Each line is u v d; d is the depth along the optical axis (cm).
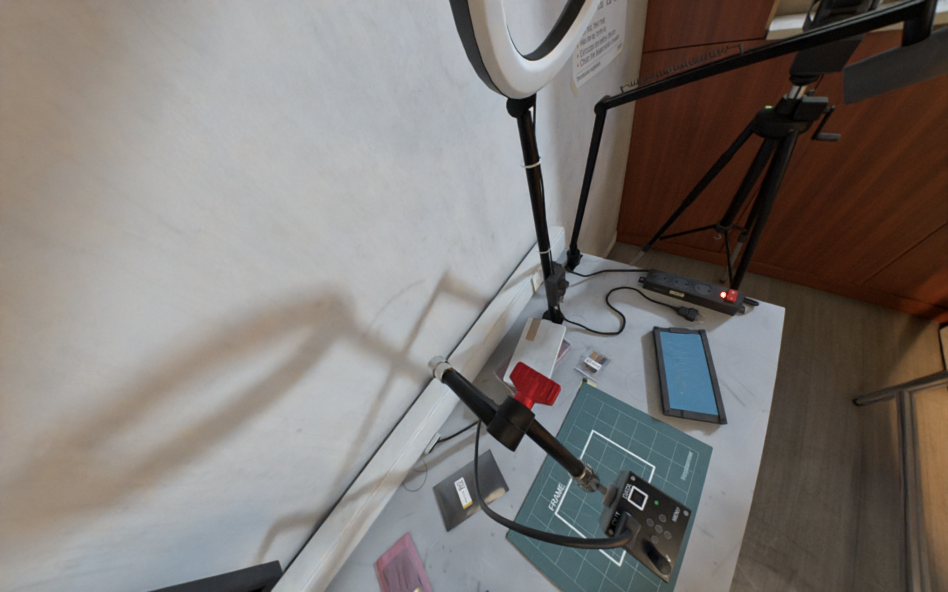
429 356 54.9
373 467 47.5
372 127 29.5
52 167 13.7
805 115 49.2
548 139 61.2
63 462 17.9
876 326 96.4
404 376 50.7
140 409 21.3
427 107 34.0
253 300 26.2
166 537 25.8
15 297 14.0
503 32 14.9
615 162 112.2
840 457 78.5
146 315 19.9
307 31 21.5
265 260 25.9
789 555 69.7
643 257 156.6
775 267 118.8
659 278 59.8
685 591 32.0
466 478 49.0
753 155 93.6
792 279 117.6
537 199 35.7
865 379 88.0
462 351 57.7
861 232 88.0
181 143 18.2
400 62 29.0
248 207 23.2
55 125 13.2
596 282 68.5
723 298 52.1
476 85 38.9
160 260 19.6
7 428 15.1
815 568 66.1
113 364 19.0
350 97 26.5
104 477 20.3
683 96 93.5
